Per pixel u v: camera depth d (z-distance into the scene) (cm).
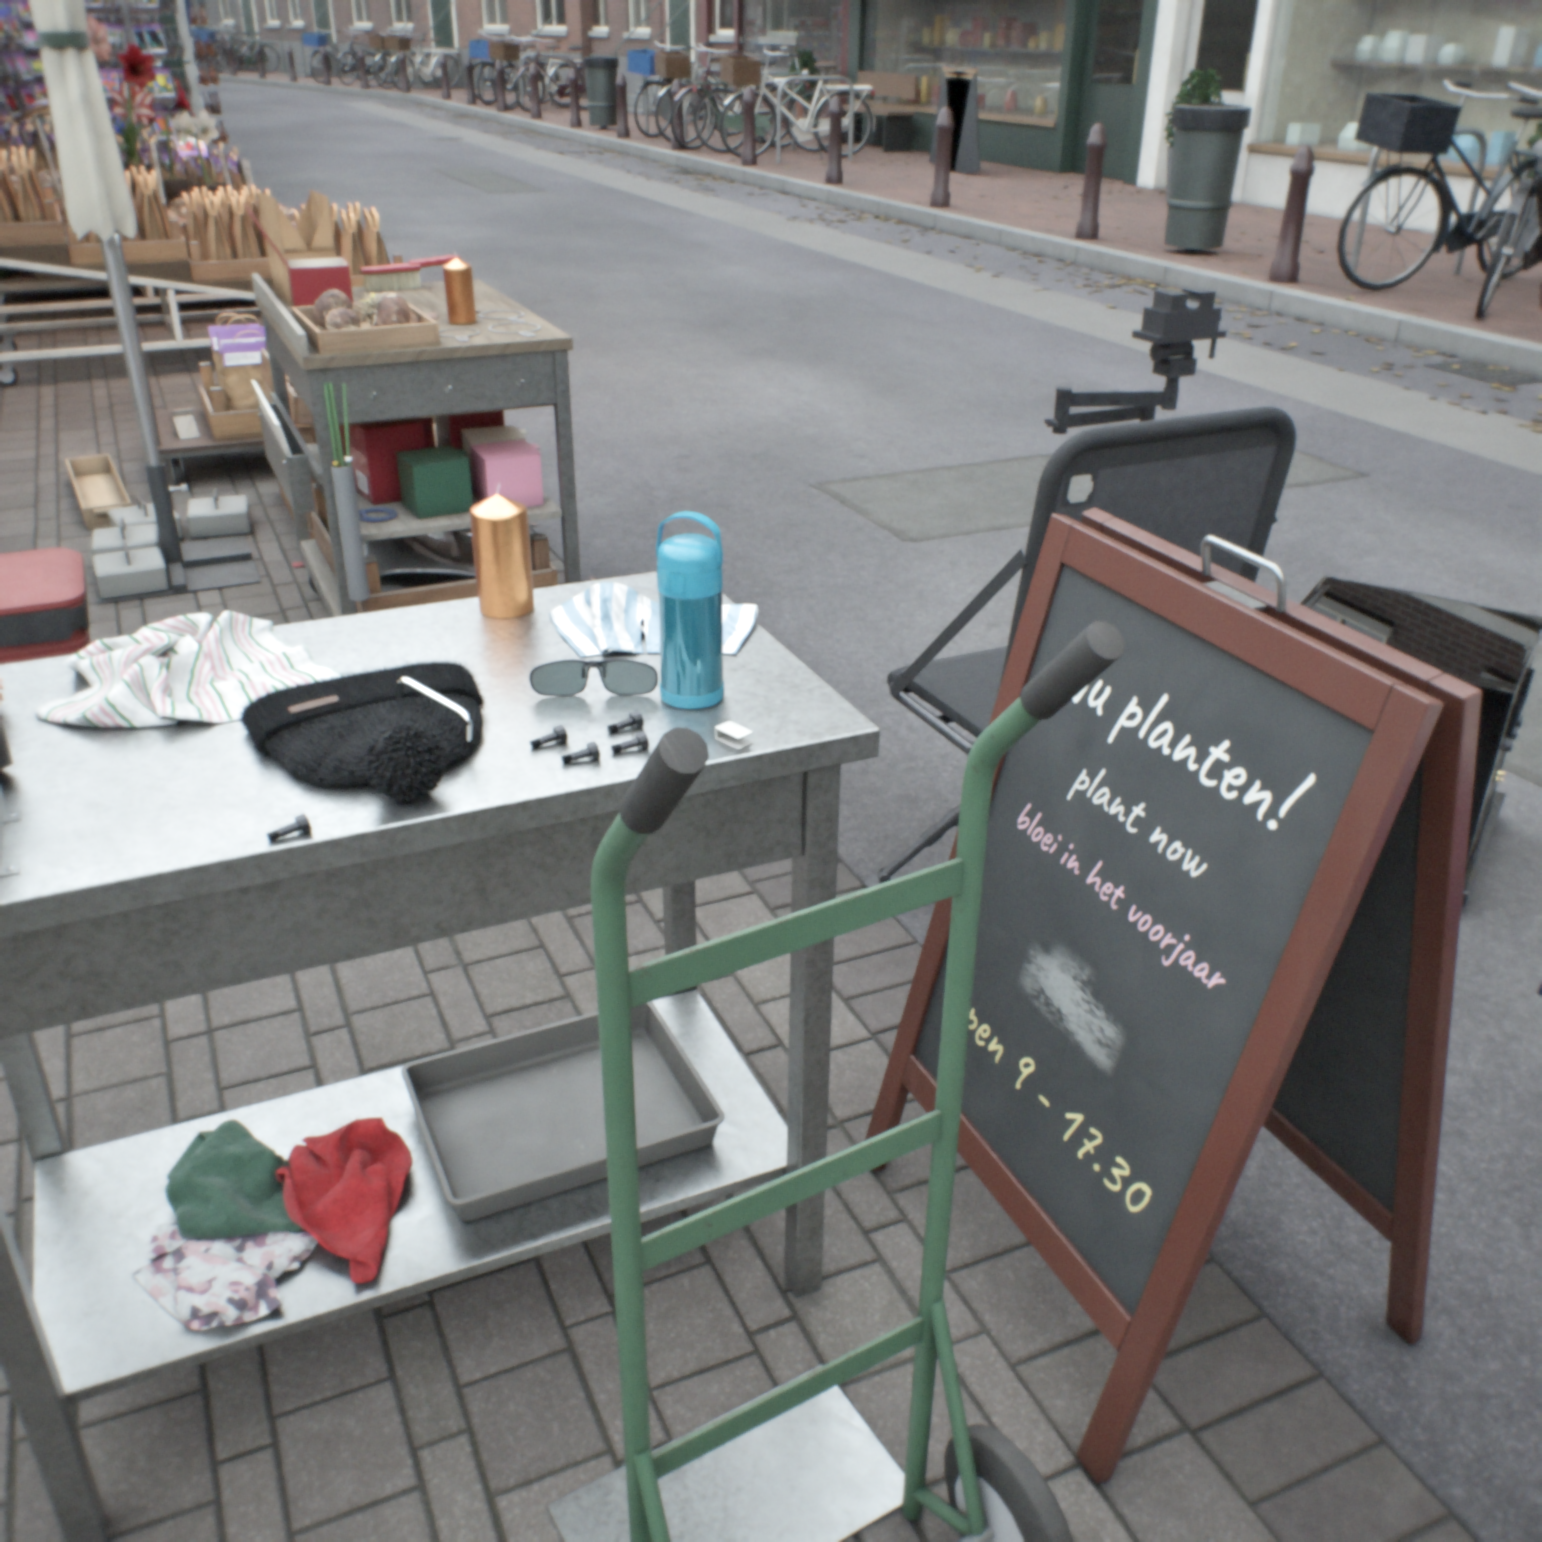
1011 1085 183.3
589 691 158.0
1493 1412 176.1
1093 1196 168.8
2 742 136.3
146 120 826.5
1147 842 161.7
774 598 421.6
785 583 432.9
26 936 125.9
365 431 345.8
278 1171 179.1
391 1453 169.9
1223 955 151.1
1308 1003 141.2
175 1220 175.7
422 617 177.1
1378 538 475.7
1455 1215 205.2
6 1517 162.4
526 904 146.4
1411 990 154.7
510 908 145.8
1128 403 256.7
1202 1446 172.2
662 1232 120.0
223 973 135.5
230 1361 181.3
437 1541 160.7
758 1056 235.6
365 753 133.5
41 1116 182.7
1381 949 157.8
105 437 575.5
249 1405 175.6
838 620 406.6
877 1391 178.2
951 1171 137.1
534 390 336.6
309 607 412.9
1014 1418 174.8
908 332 783.3
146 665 152.2
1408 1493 166.4
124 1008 132.9
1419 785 141.4
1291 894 143.0
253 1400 176.2
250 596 419.9
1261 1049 145.2
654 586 187.4
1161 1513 163.9
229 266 667.2
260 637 170.4
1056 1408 176.3
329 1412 174.8
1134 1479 167.7
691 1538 160.1
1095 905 169.4
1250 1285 193.5
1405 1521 163.2
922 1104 200.0
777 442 577.2
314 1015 244.0
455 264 339.8
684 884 209.2
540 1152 186.2
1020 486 525.0
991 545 465.9
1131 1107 163.3
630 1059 108.8
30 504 496.3
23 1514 162.6
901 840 297.8
